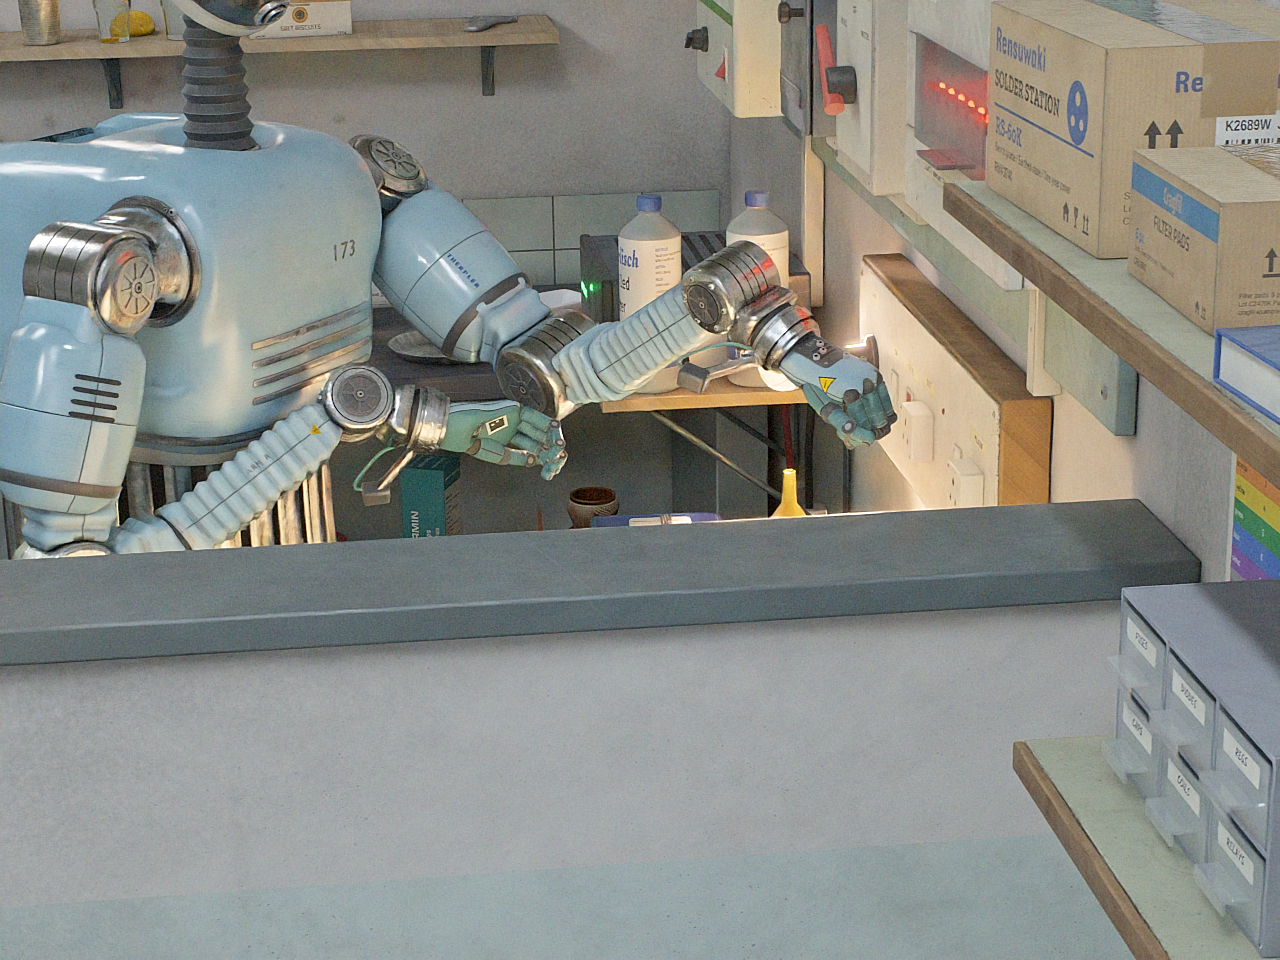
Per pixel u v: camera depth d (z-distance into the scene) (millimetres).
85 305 2185
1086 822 1492
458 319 2512
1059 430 2303
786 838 1979
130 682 1871
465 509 4302
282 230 2339
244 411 2345
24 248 2359
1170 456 1993
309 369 2409
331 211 2404
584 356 2424
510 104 4100
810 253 3385
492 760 1927
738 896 1989
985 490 2374
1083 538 1981
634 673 1920
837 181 3276
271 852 1927
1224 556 1880
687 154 4162
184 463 2383
